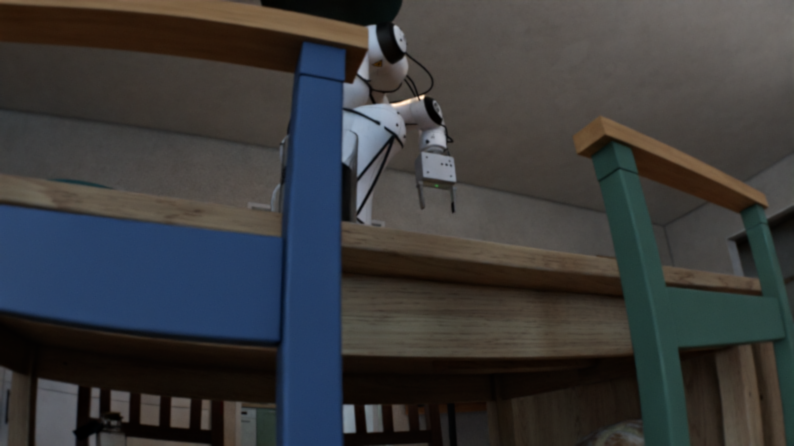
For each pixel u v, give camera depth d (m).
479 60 2.619
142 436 1.069
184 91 2.691
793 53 2.374
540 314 0.536
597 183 4.018
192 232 0.237
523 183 3.978
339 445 0.216
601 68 2.672
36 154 2.562
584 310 0.568
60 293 0.198
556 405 1.215
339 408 0.223
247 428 5.119
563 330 0.541
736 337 0.430
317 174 0.271
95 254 0.212
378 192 3.557
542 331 0.528
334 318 0.241
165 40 0.291
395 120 0.840
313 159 0.273
